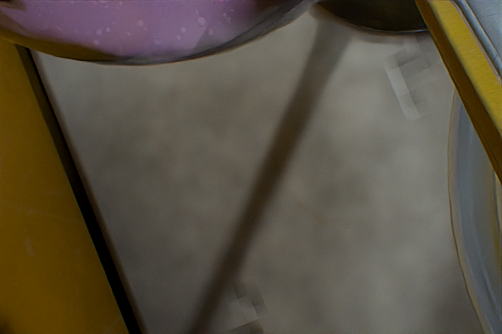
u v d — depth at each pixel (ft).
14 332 1.387
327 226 1.450
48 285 1.471
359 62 1.425
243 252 1.490
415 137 1.407
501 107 0.298
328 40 1.437
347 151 1.436
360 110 1.428
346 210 1.441
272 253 1.477
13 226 1.459
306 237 1.461
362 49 1.423
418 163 1.407
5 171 1.486
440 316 1.408
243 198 1.486
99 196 1.556
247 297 1.492
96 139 1.553
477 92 0.308
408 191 1.413
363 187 1.432
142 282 1.541
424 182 1.406
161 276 1.531
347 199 1.440
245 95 1.478
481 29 0.324
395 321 1.428
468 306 1.396
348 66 1.430
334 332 1.455
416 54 1.401
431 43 1.394
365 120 1.427
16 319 1.398
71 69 1.560
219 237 1.501
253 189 1.481
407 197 1.414
